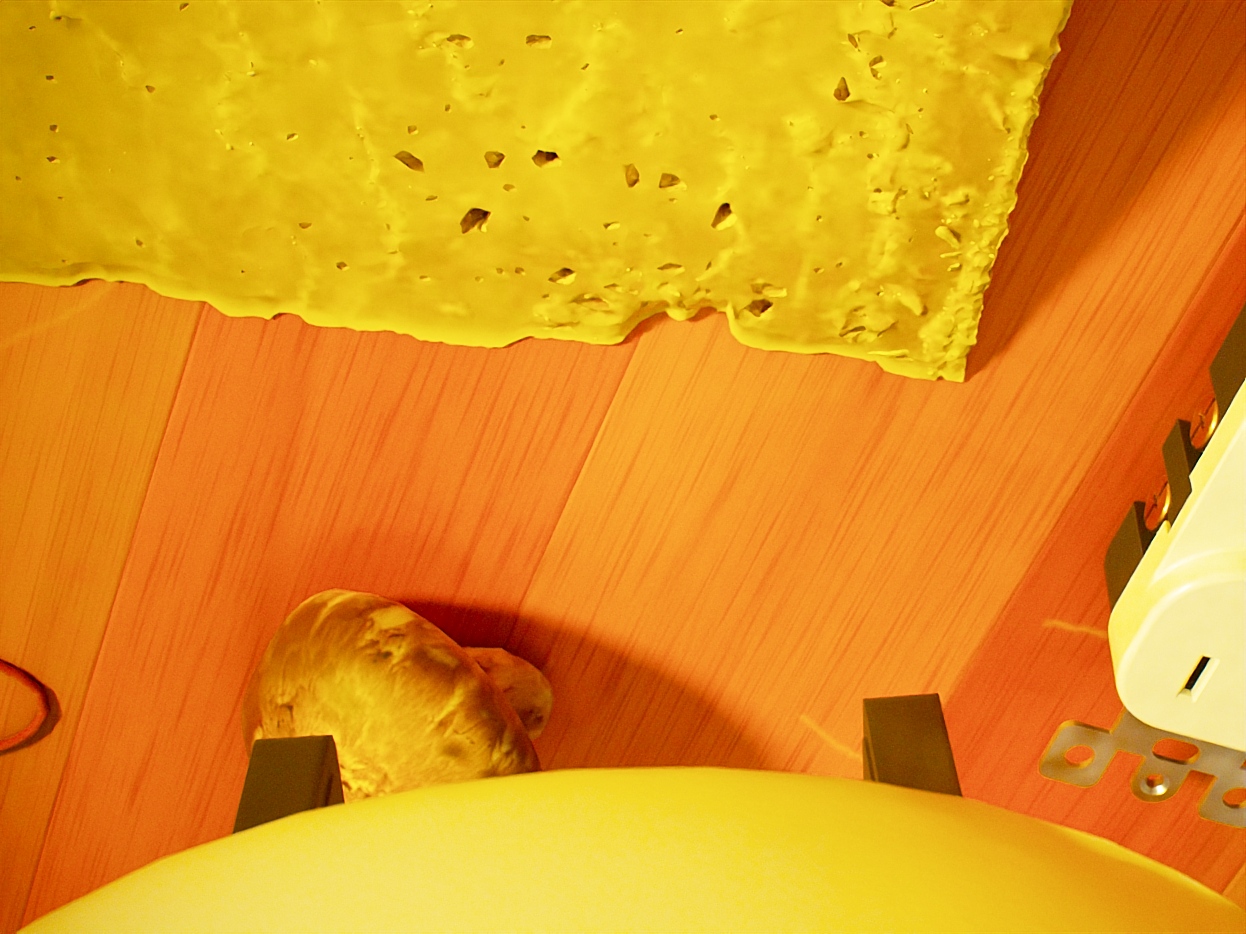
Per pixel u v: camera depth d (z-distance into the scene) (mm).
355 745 308
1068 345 313
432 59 266
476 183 284
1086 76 289
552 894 85
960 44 263
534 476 324
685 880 86
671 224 289
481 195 286
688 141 277
